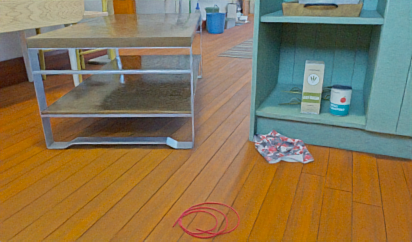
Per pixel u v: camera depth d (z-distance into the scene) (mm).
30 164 1271
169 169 1222
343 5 1190
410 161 1254
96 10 3045
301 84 1772
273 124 1436
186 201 1039
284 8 1270
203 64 2880
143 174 1192
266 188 1099
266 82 1536
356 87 1673
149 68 2021
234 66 2791
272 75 1649
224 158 1296
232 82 2324
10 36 2298
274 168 1219
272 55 1584
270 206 1009
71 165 1260
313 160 1271
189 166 1241
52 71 1267
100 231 915
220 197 1056
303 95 1349
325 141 1375
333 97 1327
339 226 921
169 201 1040
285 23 1699
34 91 2184
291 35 1707
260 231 907
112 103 1414
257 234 896
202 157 1305
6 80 2290
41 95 1334
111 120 1685
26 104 1939
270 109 1421
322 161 1263
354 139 1328
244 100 1953
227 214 982
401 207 996
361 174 1173
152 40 1214
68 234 906
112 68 2035
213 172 1199
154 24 1627
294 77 1773
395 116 1187
